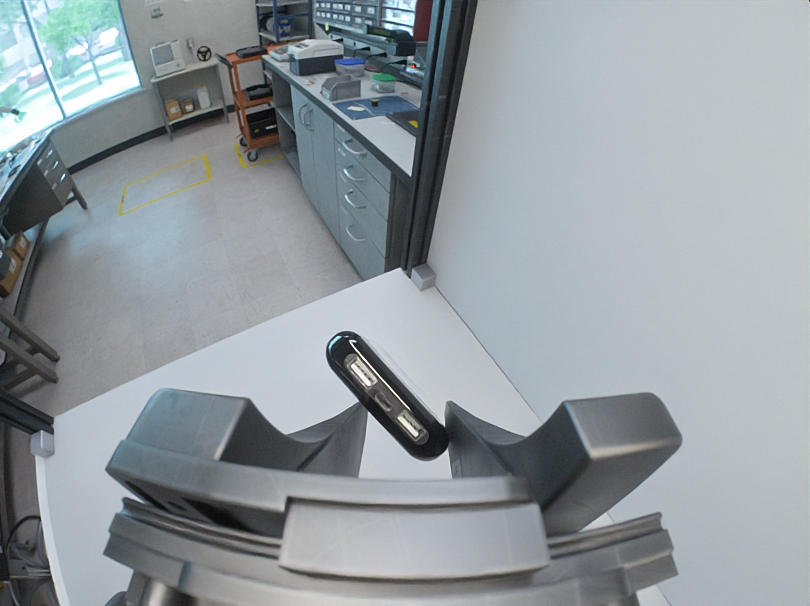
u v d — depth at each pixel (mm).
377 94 1196
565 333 402
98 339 1348
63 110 1907
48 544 268
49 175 1407
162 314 1495
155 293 1569
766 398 174
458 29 309
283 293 1650
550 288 398
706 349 228
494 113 354
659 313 268
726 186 168
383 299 646
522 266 430
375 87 1238
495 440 81
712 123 156
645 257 263
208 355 536
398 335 600
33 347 1054
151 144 2686
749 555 183
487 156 399
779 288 150
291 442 60
